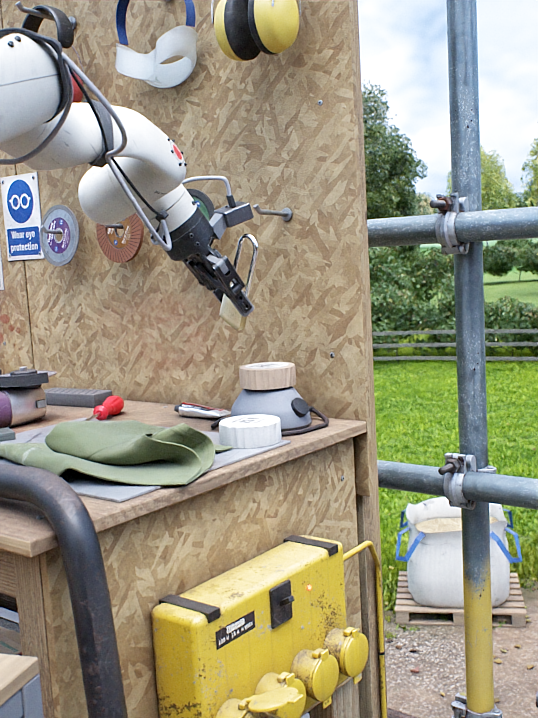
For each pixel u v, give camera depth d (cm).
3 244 182.2
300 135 132.9
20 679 78.6
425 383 2187.4
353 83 126.3
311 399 138.5
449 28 141.4
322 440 123.2
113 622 86.3
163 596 101.5
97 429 116.1
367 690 141.0
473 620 153.1
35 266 176.6
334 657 109.9
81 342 171.1
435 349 2626.0
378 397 2006.5
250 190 140.3
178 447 105.6
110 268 163.0
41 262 175.3
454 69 141.5
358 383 132.6
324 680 107.9
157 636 98.9
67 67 85.6
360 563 138.4
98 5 155.6
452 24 140.7
